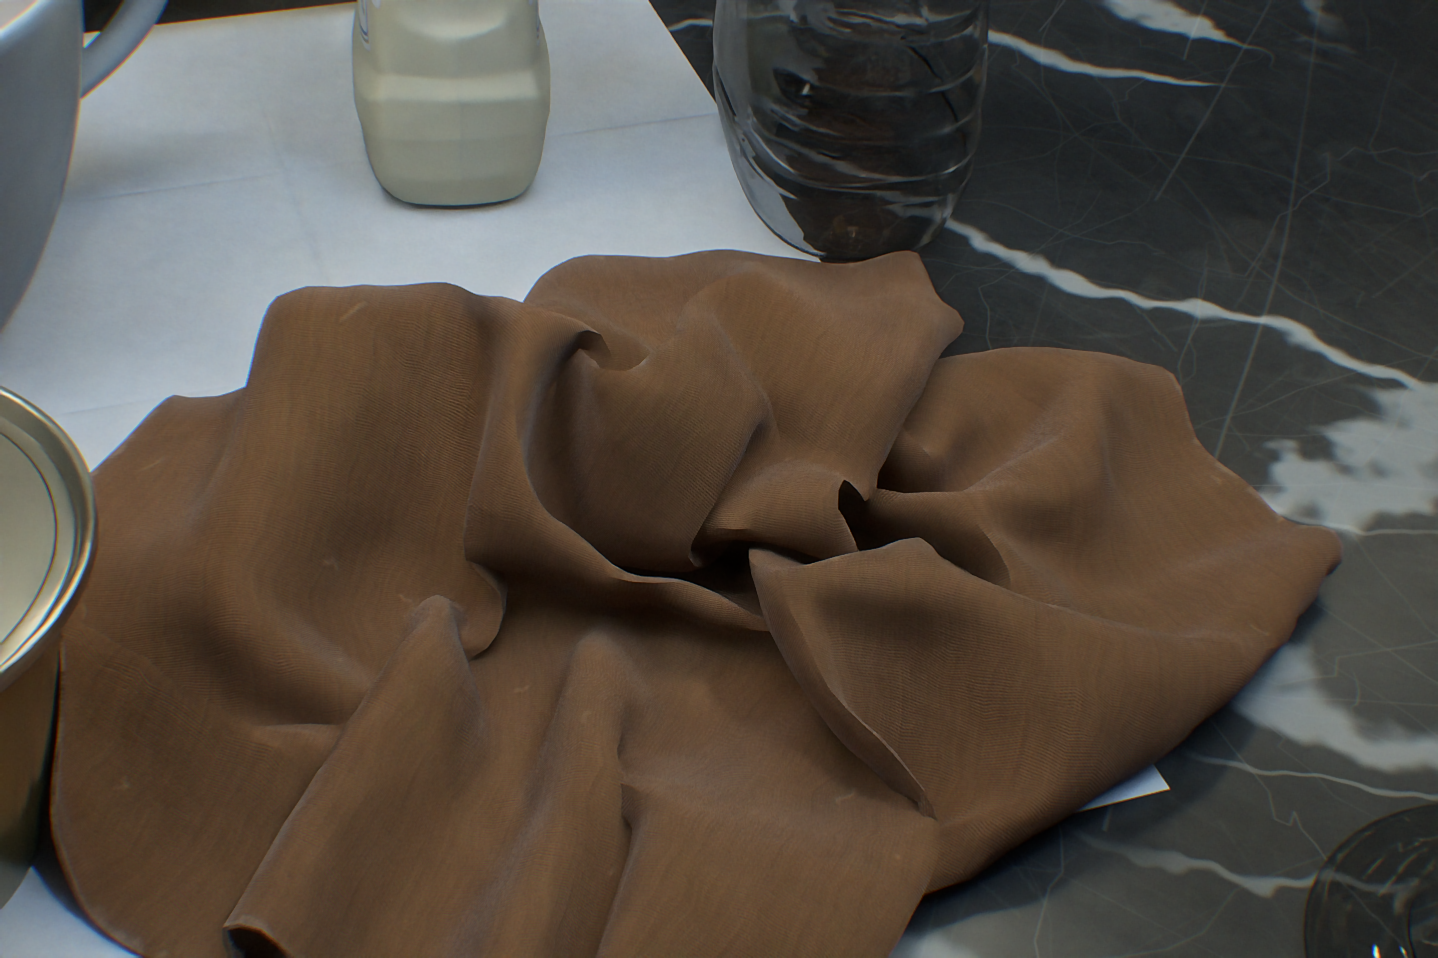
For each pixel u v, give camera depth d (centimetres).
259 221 47.8
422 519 39.1
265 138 50.4
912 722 35.3
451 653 35.8
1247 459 43.2
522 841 33.3
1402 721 37.7
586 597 37.5
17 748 30.8
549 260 47.2
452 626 36.4
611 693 35.1
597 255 46.6
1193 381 45.1
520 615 38.1
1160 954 33.6
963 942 33.6
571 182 49.6
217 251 46.8
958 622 34.9
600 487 37.8
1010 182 50.7
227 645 35.8
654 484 37.2
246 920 31.1
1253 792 36.3
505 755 35.7
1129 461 41.6
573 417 38.5
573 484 38.6
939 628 35.0
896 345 40.7
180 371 43.5
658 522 37.5
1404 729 37.6
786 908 31.3
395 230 47.8
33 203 40.7
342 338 38.5
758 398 38.6
